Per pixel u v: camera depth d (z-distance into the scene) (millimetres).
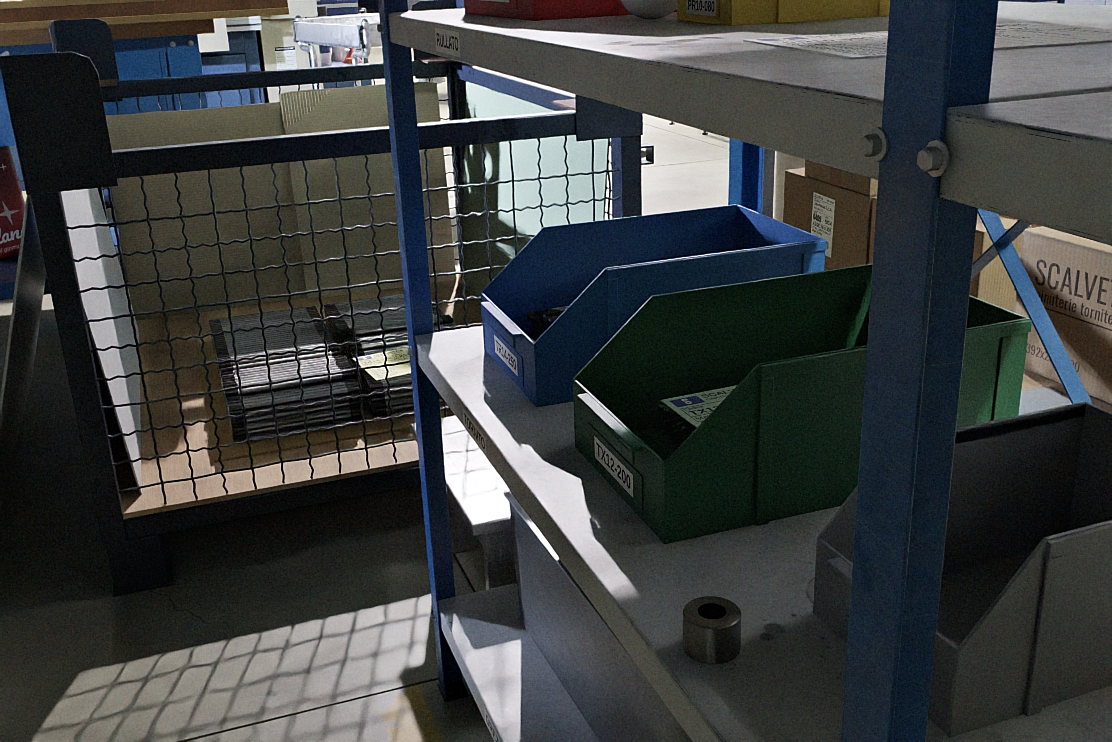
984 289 2328
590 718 1294
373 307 2650
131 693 1648
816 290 1128
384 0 1262
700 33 802
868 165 450
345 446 2090
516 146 2549
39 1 2713
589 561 889
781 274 1241
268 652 1733
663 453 1059
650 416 1110
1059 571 659
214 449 2085
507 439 1119
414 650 1723
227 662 1712
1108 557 676
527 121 1878
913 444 444
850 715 523
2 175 3214
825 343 1153
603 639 1192
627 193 1984
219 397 2335
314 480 1965
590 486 1013
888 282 442
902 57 413
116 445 2135
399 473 2010
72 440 2545
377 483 2002
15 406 2217
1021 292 1062
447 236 3096
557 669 1387
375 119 2962
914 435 443
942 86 395
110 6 2774
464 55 992
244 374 2213
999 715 687
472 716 1568
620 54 671
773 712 706
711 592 840
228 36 4935
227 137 2855
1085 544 660
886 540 472
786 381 898
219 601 1877
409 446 2078
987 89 420
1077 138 346
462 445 1833
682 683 738
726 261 1208
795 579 852
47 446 2519
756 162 1509
